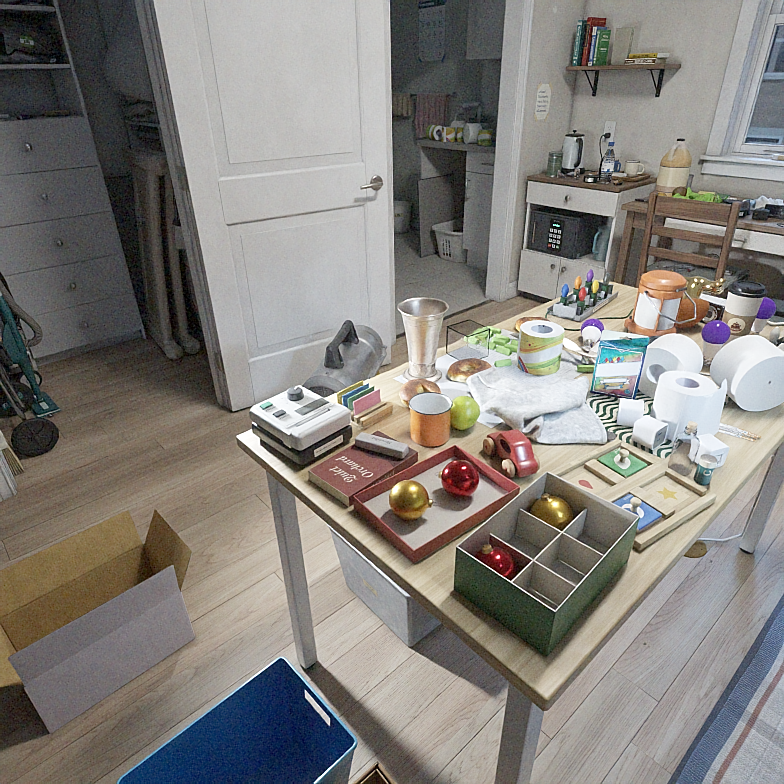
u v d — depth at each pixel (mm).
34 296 2886
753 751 1280
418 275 4329
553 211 3506
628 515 795
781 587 1685
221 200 2184
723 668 1463
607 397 1228
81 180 2837
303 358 2696
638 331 1458
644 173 3321
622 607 752
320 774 1250
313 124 2257
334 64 2204
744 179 2995
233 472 2224
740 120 2979
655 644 1527
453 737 1324
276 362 2623
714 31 2867
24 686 1267
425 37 4677
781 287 3042
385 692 1424
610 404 1203
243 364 2533
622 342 1184
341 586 1720
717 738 1307
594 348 1362
